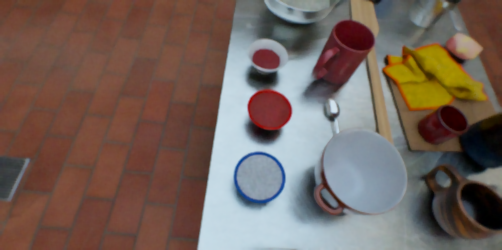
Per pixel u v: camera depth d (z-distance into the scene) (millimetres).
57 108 1324
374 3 665
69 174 1188
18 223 1073
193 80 1509
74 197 1147
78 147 1249
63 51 1484
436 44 620
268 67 493
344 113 497
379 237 400
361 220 408
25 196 1123
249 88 494
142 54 1546
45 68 1419
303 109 489
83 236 1084
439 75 525
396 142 482
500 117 426
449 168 409
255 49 507
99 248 1073
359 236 397
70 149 1240
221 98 476
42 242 1055
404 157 470
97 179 1195
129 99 1401
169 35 1639
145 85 1453
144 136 1318
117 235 1103
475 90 521
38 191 1139
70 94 1369
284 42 560
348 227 401
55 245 1056
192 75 1524
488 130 437
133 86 1440
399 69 550
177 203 1194
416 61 567
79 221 1108
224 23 1748
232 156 429
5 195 1110
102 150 1258
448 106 460
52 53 1468
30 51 1456
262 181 380
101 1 1696
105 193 1172
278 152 443
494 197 390
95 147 1260
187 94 1462
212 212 385
